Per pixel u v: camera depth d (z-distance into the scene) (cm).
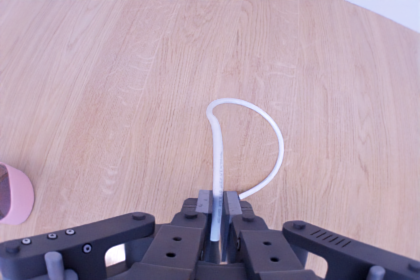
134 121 33.1
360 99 33.4
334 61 35.3
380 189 29.3
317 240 8.2
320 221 28.6
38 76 35.9
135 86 34.6
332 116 32.6
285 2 39.1
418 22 36.0
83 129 32.9
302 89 33.9
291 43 36.3
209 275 6.5
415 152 30.6
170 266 5.8
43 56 37.1
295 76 34.6
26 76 36.0
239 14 38.2
